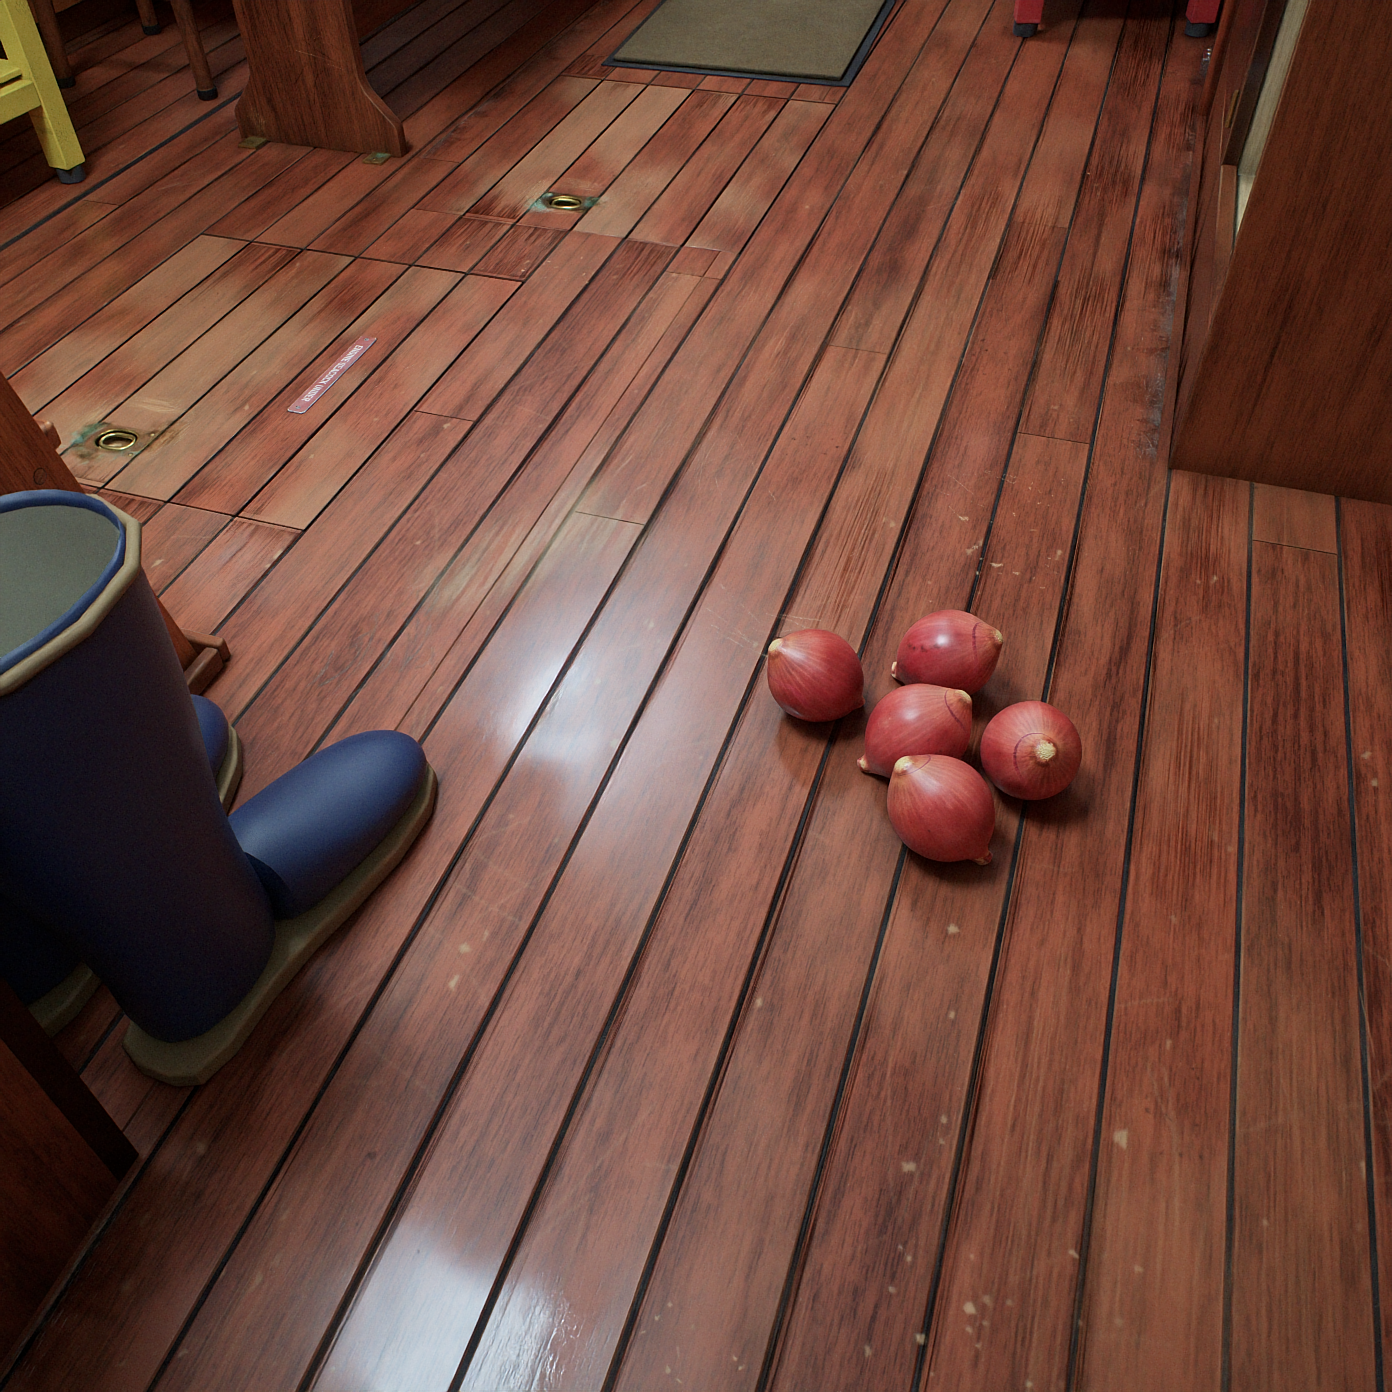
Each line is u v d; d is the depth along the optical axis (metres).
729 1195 0.707
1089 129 1.769
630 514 1.155
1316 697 0.975
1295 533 1.119
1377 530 1.120
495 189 1.661
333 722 0.976
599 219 1.592
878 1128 0.733
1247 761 0.930
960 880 0.858
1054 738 0.851
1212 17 2.002
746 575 1.090
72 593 0.633
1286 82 0.941
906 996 0.795
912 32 2.065
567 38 2.072
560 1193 0.709
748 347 1.364
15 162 1.748
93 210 1.634
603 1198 0.707
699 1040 0.775
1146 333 1.369
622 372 1.330
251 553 1.123
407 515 1.159
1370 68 0.918
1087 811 0.899
